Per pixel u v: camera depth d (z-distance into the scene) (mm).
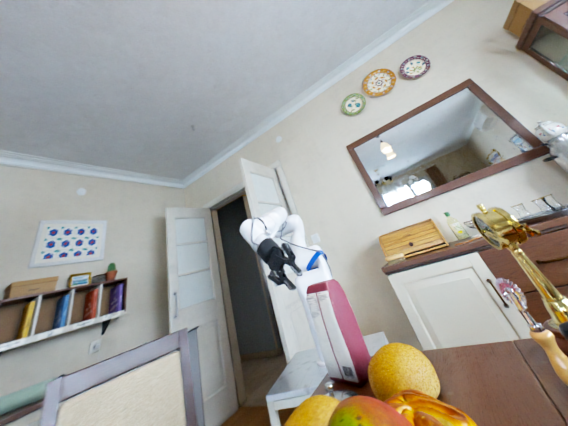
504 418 309
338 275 2033
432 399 318
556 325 398
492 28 1865
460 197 1686
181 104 2350
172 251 2591
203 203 3433
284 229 1207
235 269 4275
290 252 739
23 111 1916
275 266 738
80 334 2049
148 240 2944
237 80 2290
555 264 1070
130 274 2592
